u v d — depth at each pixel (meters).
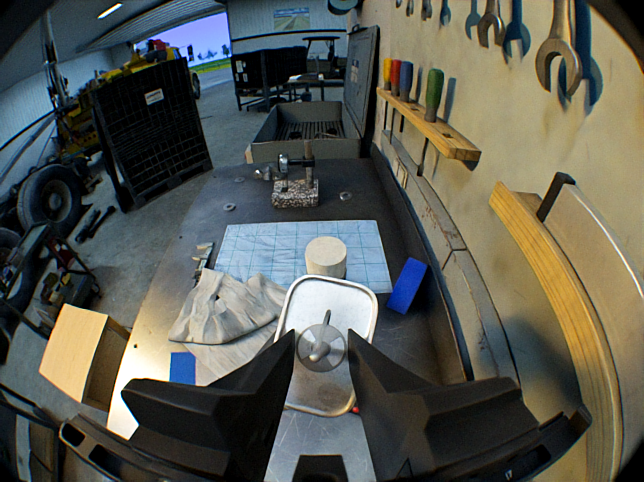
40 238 0.950
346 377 0.109
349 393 0.106
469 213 0.355
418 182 0.559
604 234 0.084
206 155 2.843
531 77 0.155
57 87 2.303
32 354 0.979
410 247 0.605
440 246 0.444
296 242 0.674
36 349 1.034
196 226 0.750
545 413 0.128
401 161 0.652
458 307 0.365
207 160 2.888
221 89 9.245
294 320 0.121
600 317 0.080
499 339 0.264
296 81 3.391
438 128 0.360
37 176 1.563
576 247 0.115
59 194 2.145
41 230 1.026
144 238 2.078
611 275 0.075
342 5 0.869
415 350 0.434
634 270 0.053
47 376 0.536
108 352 0.925
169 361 0.427
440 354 0.403
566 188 0.123
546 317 0.175
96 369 0.835
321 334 0.092
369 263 0.607
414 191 0.573
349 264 0.608
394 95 0.554
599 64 0.052
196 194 2.573
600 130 0.085
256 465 0.054
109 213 2.491
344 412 0.099
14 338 1.003
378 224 0.713
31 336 1.109
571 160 0.134
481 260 0.323
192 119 2.476
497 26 0.136
